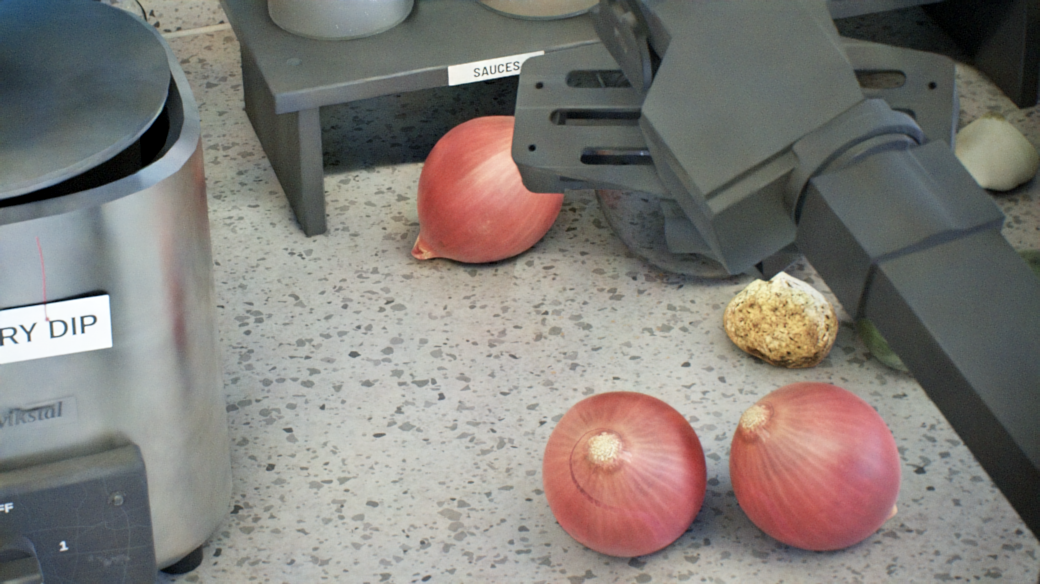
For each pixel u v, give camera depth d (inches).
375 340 57.99
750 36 35.58
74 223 47.19
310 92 59.55
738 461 50.54
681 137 35.09
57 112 48.49
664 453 50.04
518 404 55.90
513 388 56.36
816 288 58.80
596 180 40.98
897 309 33.39
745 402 55.59
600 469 49.71
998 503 52.56
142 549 49.87
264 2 62.85
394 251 60.77
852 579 50.94
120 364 48.74
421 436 55.17
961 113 64.45
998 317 33.10
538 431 55.12
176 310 49.05
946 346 32.74
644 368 56.71
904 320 33.31
